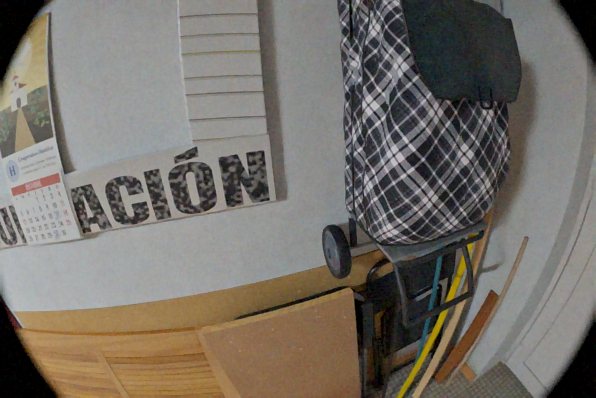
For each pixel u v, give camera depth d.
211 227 0.798
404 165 0.490
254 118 0.686
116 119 0.604
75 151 0.592
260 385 0.898
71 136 0.573
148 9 0.518
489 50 0.432
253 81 0.649
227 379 0.946
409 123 0.465
